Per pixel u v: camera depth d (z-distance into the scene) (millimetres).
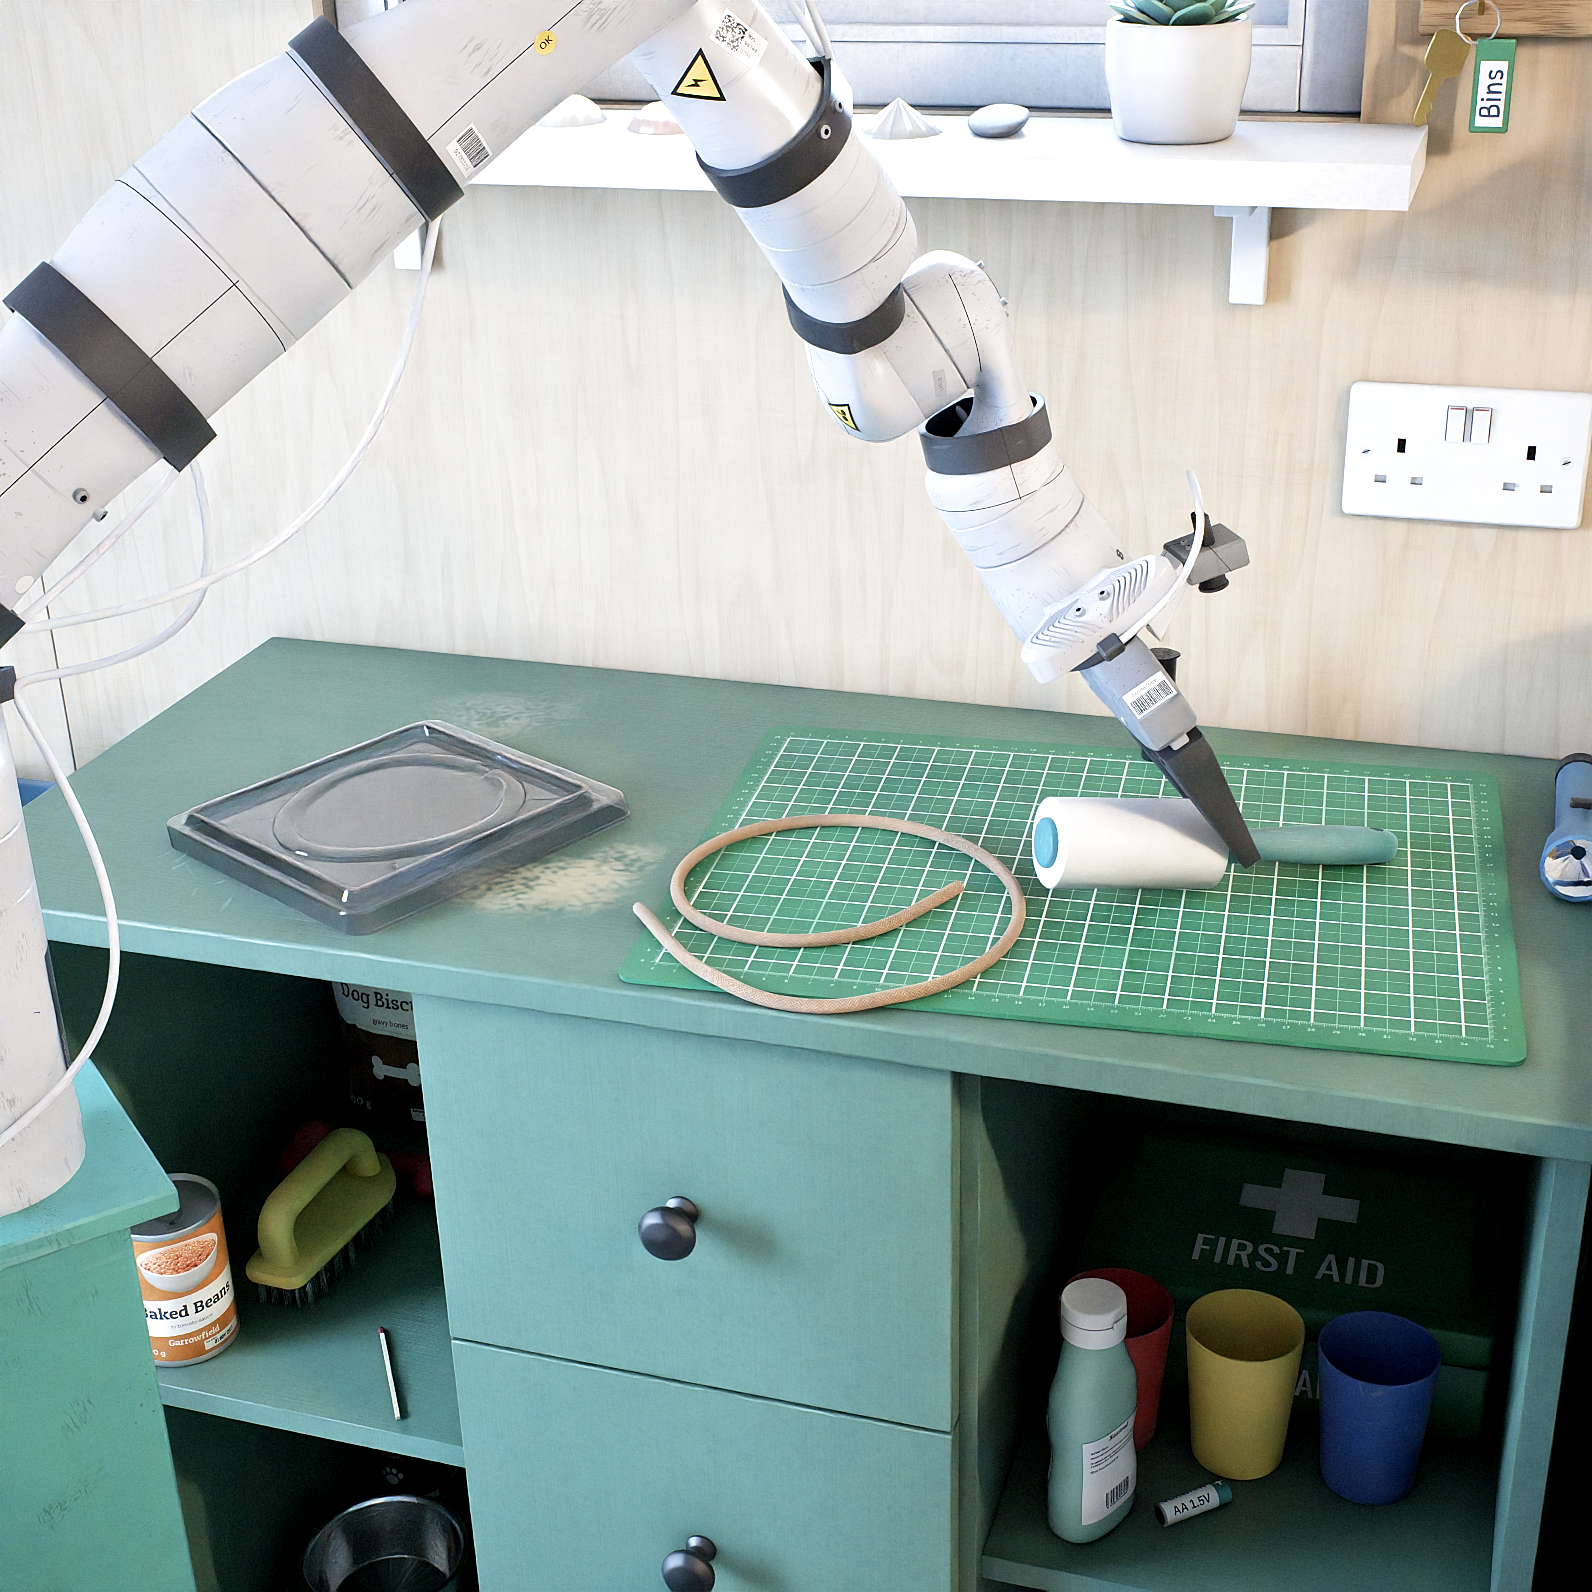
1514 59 1289
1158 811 1279
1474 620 1459
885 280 1086
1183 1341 1489
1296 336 1420
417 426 1641
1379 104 1349
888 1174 1243
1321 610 1487
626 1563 1431
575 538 1639
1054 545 1184
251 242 868
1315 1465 1442
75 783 1506
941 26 1439
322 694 1639
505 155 1384
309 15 1537
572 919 1310
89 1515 1070
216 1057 1688
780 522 1583
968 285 1133
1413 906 1288
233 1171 1730
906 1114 1222
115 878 1375
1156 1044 1166
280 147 865
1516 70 1318
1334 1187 1570
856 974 1235
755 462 1570
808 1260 1285
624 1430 1384
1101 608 1163
